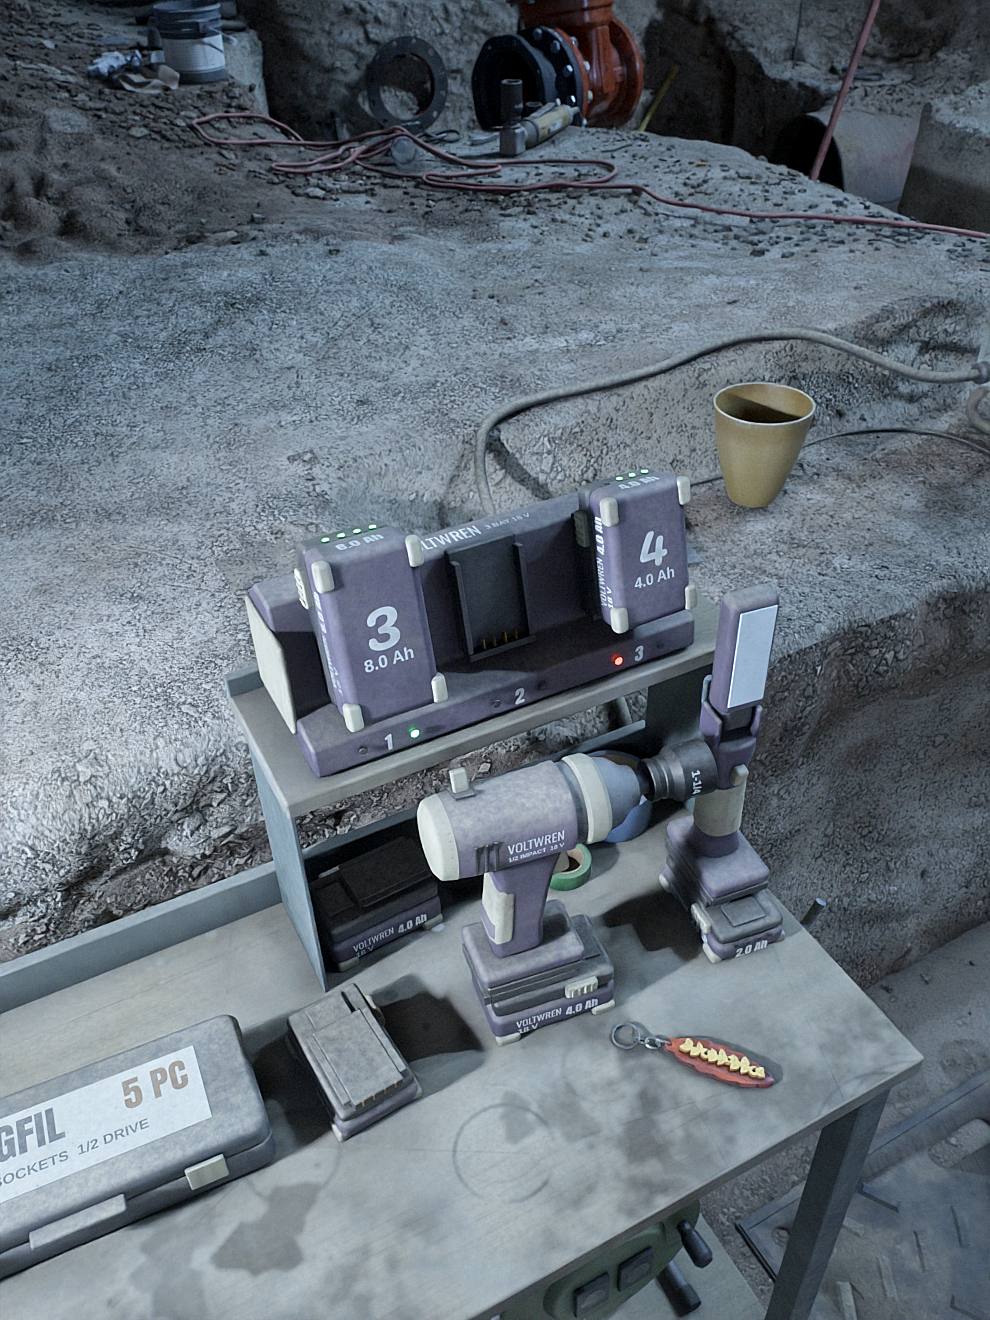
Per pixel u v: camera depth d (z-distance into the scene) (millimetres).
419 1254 842
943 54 4797
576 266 2122
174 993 1033
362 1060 922
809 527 1662
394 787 1262
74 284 2170
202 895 1061
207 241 2313
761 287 1995
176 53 3160
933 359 1970
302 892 955
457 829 824
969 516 1678
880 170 4549
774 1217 1699
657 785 881
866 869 1920
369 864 1068
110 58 3334
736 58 5232
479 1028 996
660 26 5592
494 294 2019
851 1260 1646
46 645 1242
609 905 1103
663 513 876
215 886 1069
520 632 931
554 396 1675
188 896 1060
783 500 1728
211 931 1089
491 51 3934
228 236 2327
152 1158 841
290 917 1093
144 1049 915
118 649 1226
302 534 1391
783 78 5060
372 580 771
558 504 944
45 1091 887
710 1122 921
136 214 2510
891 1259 1646
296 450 1557
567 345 1846
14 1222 806
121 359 1833
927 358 1963
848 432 1890
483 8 5052
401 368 1800
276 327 1870
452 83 5179
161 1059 907
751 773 1549
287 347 1830
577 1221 859
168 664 1199
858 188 4523
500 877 879
